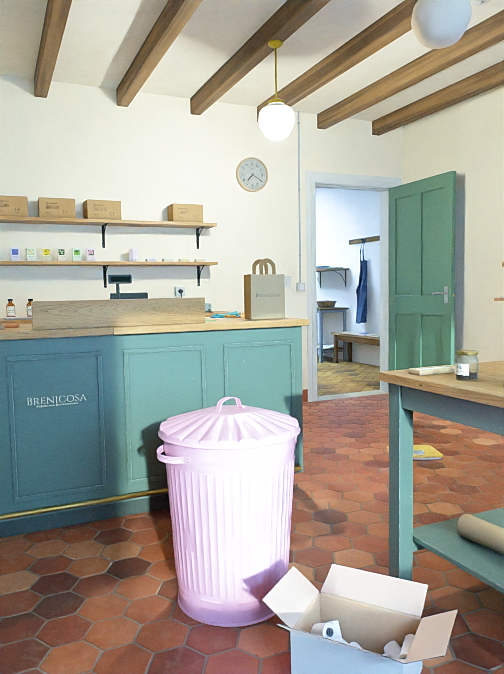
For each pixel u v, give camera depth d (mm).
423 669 1593
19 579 2141
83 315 2515
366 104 4616
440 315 5053
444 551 1873
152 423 2705
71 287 4484
